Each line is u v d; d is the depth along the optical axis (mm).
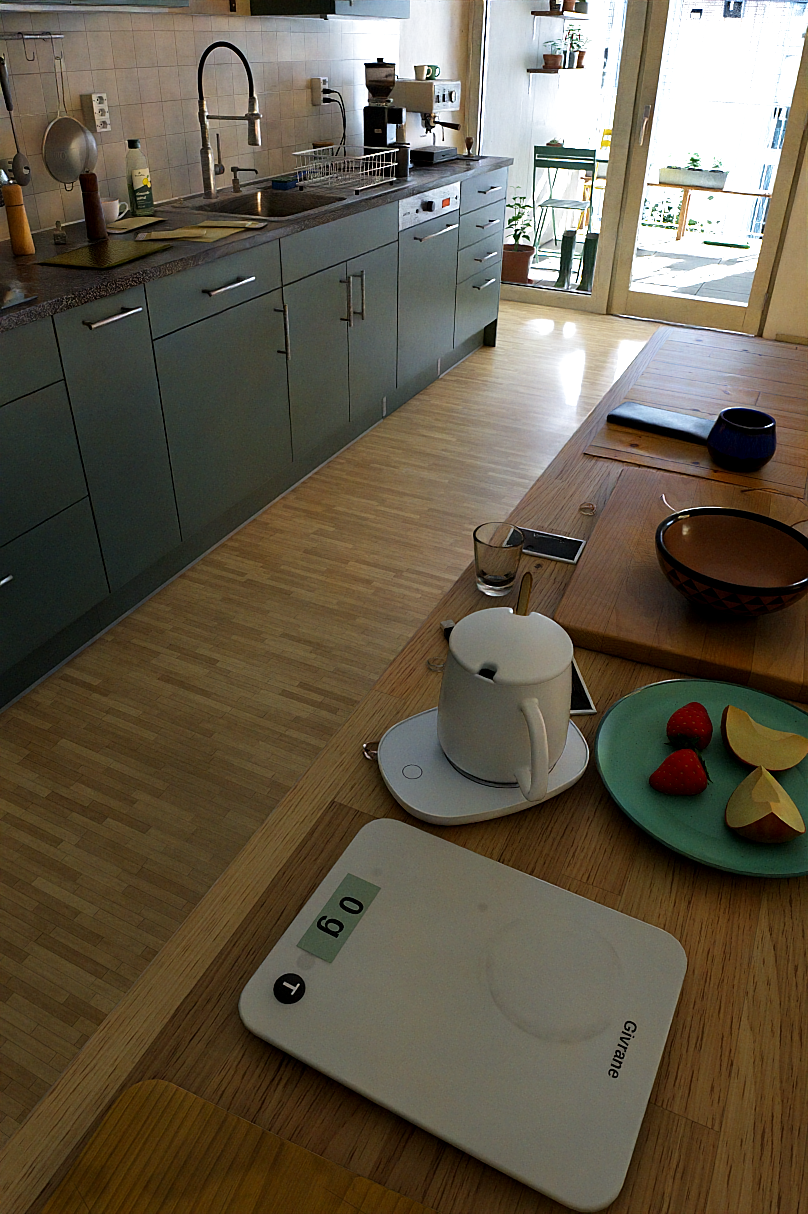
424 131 3694
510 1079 425
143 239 2239
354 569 2572
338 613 2380
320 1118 425
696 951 506
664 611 768
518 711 551
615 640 737
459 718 573
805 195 4170
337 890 521
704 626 749
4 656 1900
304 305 2648
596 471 1062
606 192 4597
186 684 2117
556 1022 451
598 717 682
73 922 1545
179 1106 412
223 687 2109
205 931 516
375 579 2527
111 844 1698
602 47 6701
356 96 3643
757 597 690
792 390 1316
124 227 2360
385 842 553
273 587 2487
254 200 2938
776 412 1236
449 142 4624
